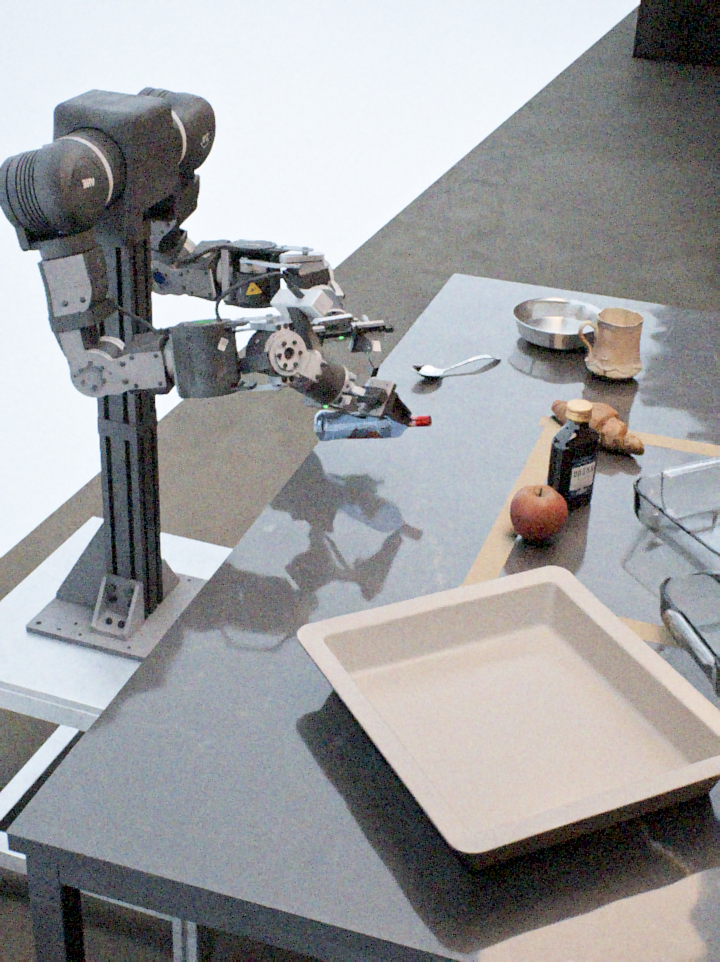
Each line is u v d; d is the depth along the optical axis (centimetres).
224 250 199.8
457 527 172.9
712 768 126.0
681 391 210.2
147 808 127.3
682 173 595.1
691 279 483.4
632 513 177.6
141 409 194.5
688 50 780.0
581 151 619.0
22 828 124.4
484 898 119.2
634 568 166.2
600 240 515.6
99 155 168.5
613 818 126.2
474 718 138.9
